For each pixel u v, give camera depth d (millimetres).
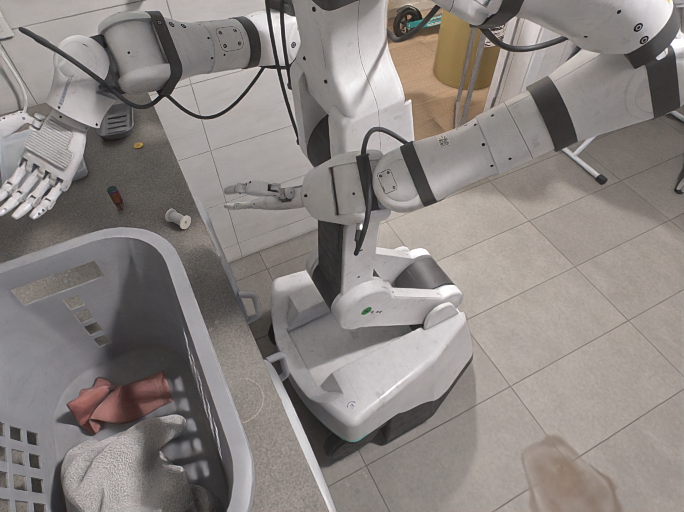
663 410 1616
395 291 1207
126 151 1084
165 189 1006
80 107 670
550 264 2004
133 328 742
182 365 754
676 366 1715
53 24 1090
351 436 1294
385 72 677
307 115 826
